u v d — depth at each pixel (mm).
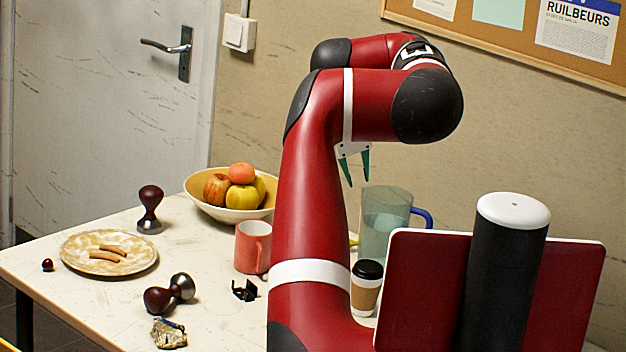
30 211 3509
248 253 2303
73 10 3125
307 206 1412
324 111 1482
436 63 1631
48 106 3311
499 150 2266
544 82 2159
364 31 2434
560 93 2140
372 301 2192
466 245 1222
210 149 2852
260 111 2705
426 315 1252
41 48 3271
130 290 2205
